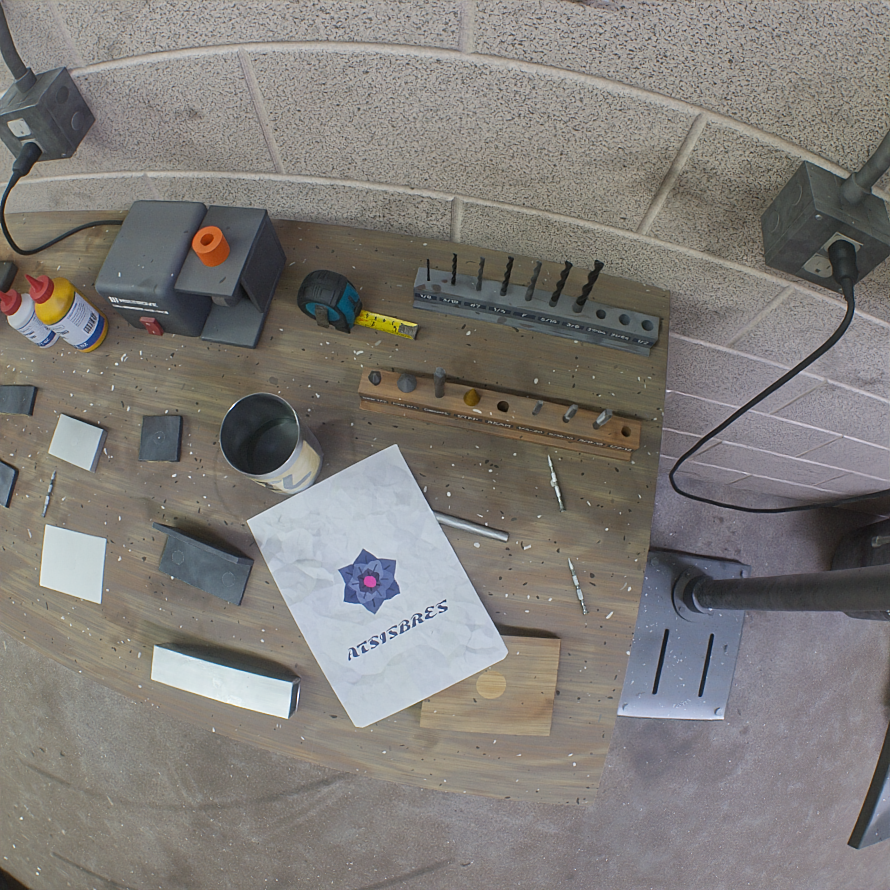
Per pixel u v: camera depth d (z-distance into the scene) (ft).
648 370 2.042
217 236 1.640
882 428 2.880
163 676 1.592
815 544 4.841
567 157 1.607
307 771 4.214
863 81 0.911
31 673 4.223
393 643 1.756
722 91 1.168
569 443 1.948
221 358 2.002
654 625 4.477
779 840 4.005
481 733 1.707
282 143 1.742
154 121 1.622
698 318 2.349
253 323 1.986
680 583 4.520
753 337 2.367
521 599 1.826
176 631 1.749
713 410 3.323
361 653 1.760
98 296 2.061
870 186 1.163
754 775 4.240
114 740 4.138
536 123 1.491
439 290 1.975
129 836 3.845
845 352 2.224
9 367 1.970
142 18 1.121
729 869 3.940
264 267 1.891
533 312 1.978
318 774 4.212
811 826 4.025
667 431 3.882
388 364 2.013
